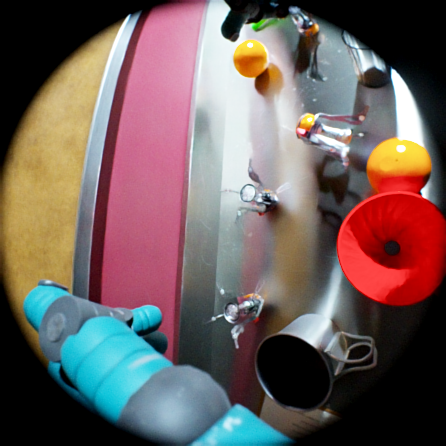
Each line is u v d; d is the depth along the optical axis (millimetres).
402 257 226
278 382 260
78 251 254
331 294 301
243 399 379
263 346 260
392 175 206
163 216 383
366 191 283
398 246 249
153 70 360
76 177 258
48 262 232
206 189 438
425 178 192
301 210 347
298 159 359
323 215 322
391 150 205
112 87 282
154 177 369
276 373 272
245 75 415
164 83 381
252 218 412
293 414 305
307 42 359
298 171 357
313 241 329
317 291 316
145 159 355
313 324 269
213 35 456
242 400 381
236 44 495
